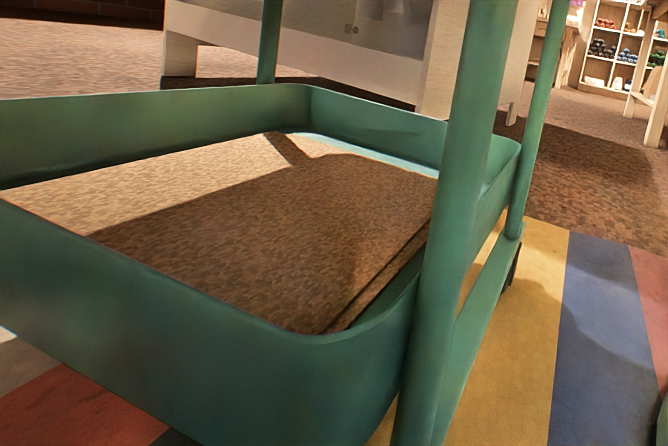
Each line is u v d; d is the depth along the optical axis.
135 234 0.207
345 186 0.318
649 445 0.248
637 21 3.485
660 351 0.337
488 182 0.415
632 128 1.727
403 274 0.231
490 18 0.119
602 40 3.383
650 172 0.979
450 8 0.618
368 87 0.647
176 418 0.124
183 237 0.212
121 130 0.296
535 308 0.359
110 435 0.193
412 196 0.326
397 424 0.146
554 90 2.926
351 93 1.183
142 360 0.126
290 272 0.203
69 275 0.132
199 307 0.116
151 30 1.624
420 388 0.140
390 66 0.625
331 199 0.291
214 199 0.257
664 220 0.659
